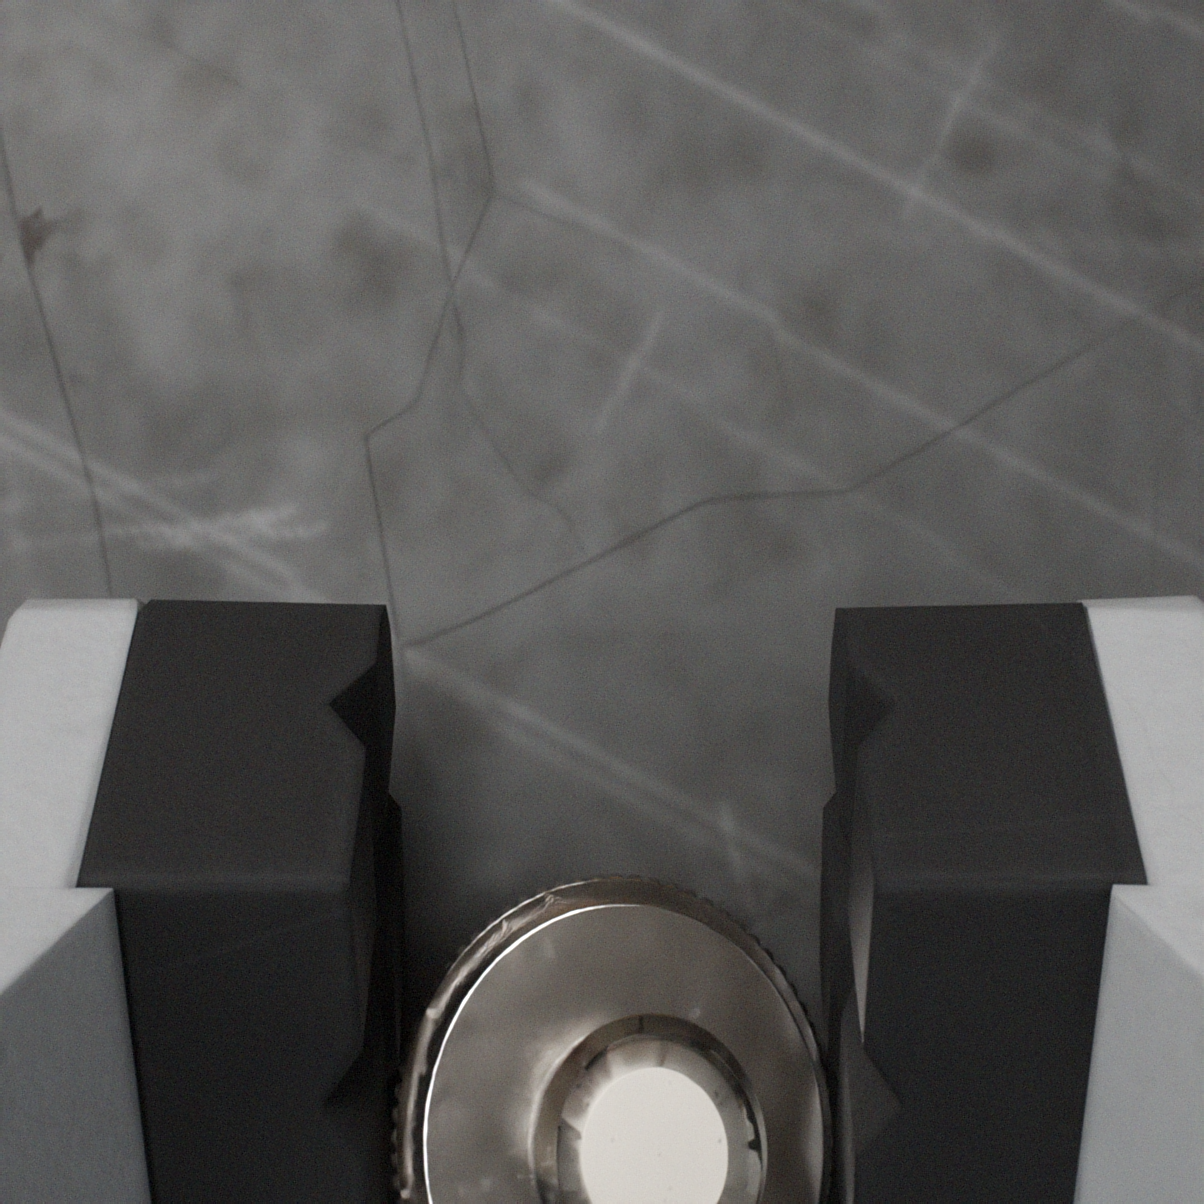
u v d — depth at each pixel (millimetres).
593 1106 81
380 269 116
